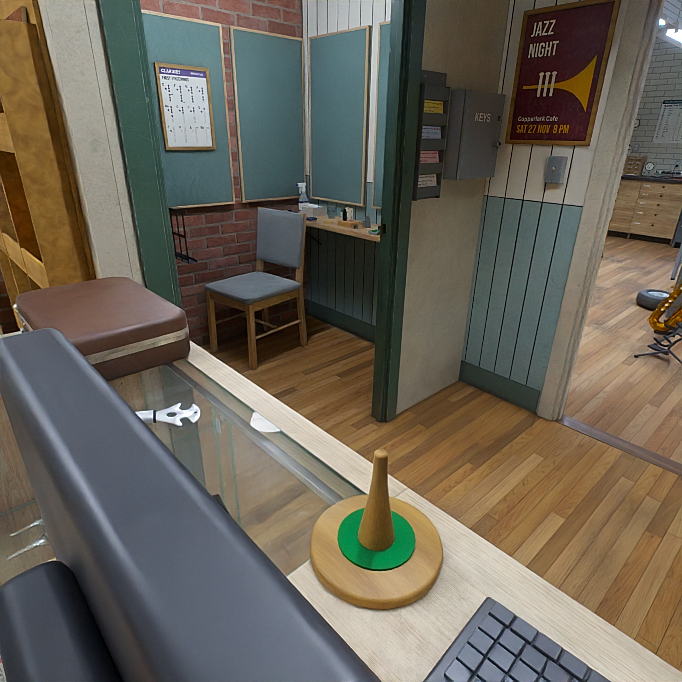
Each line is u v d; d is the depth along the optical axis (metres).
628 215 6.876
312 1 2.909
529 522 1.810
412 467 2.099
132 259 1.296
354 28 2.687
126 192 1.231
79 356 0.137
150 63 2.469
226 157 2.919
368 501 0.493
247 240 3.246
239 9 2.725
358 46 2.704
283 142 3.163
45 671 0.094
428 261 2.255
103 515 0.080
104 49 1.101
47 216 1.181
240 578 0.069
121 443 0.098
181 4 2.508
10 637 0.101
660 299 4.006
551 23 1.965
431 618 0.451
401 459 2.150
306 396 2.652
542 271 2.289
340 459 0.669
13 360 0.133
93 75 1.102
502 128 2.244
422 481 2.017
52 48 1.047
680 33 4.364
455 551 0.524
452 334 2.630
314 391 2.706
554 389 2.393
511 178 2.278
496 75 2.164
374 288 3.190
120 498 0.084
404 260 2.100
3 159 1.327
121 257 1.274
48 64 1.081
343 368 2.976
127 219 1.254
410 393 2.519
